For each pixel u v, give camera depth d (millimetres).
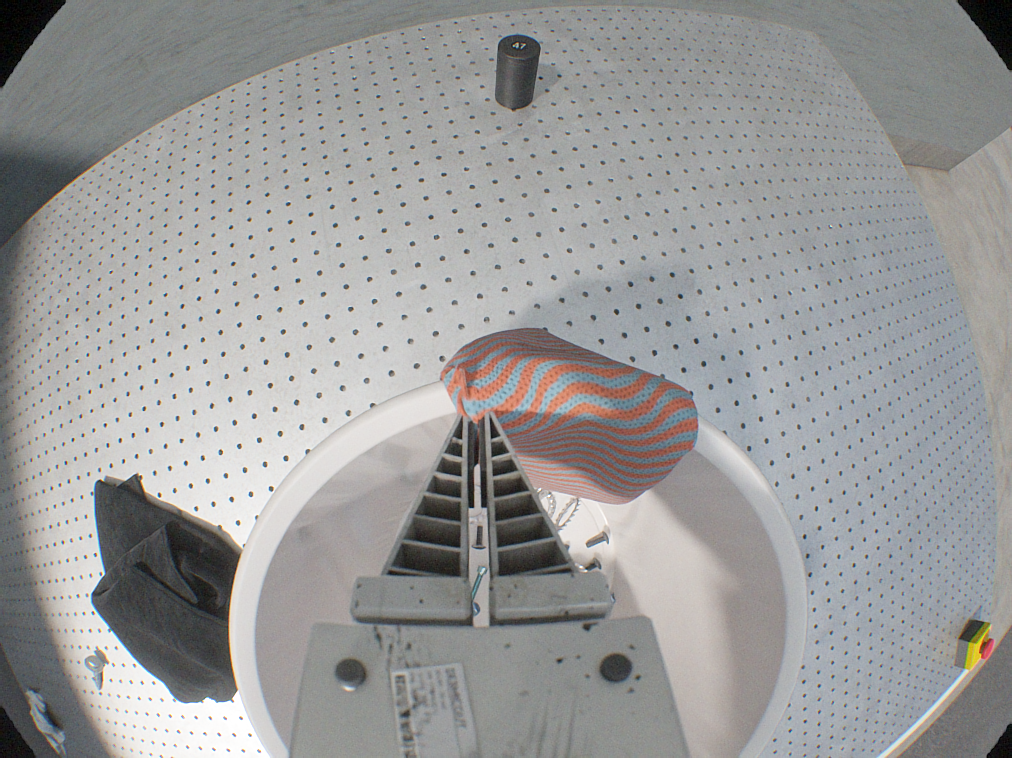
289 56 594
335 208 465
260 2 449
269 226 458
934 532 468
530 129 492
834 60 572
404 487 348
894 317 500
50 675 349
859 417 477
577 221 479
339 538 263
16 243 430
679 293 477
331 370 445
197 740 375
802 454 466
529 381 182
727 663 228
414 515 125
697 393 465
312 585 237
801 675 433
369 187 470
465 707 70
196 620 352
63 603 377
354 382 445
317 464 178
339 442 179
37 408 408
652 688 73
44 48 203
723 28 550
